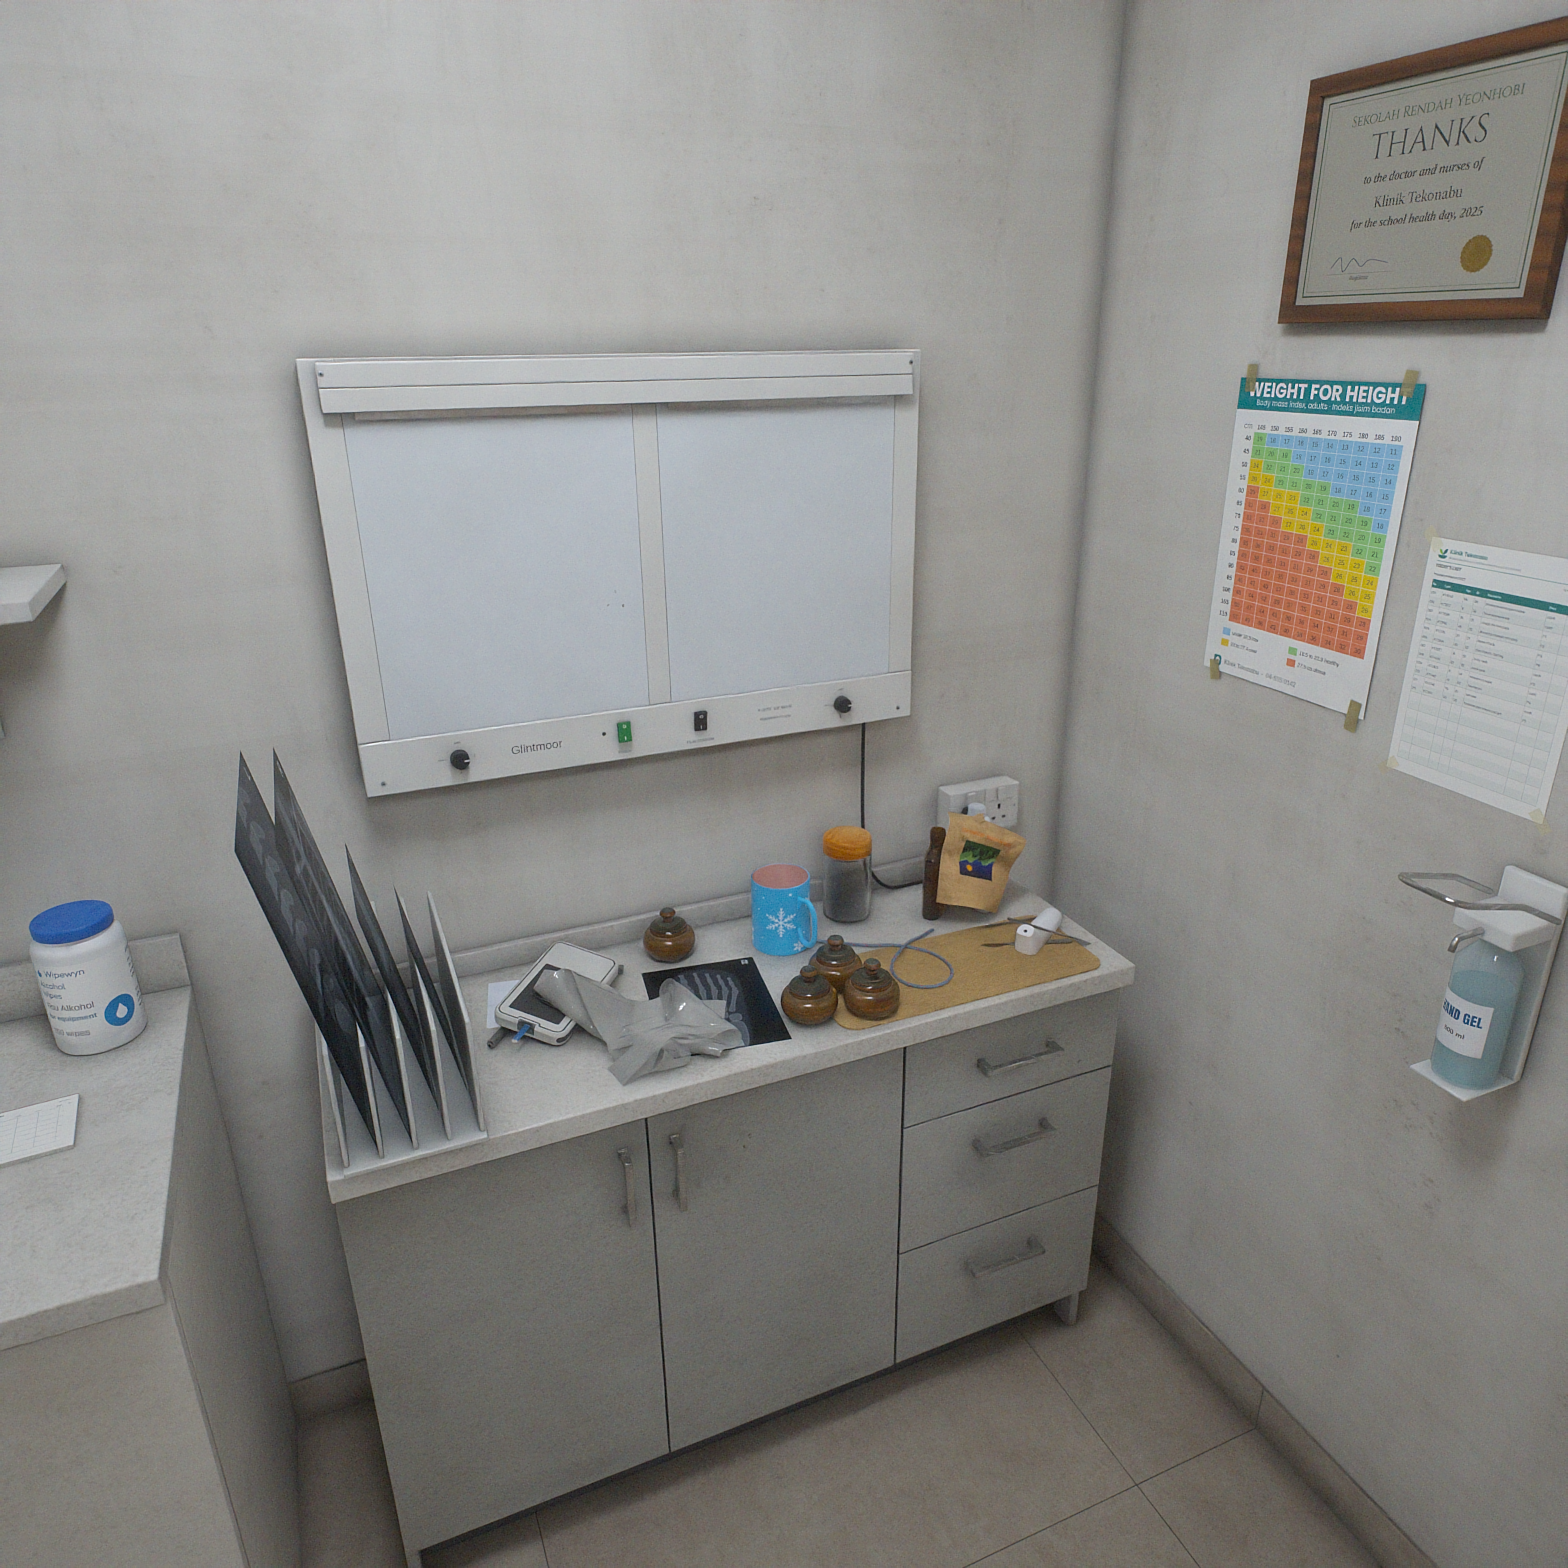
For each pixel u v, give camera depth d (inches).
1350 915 61.68
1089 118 67.73
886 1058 65.73
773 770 74.21
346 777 63.24
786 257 63.31
